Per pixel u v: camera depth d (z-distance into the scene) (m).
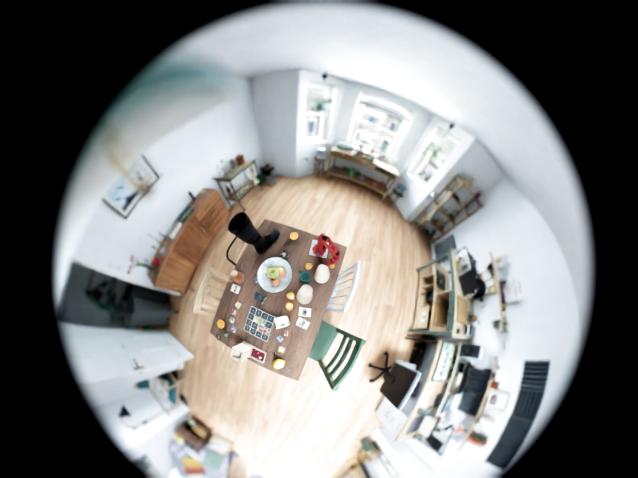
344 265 1.864
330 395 1.200
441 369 0.745
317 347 1.059
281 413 0.980
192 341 1.095
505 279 0.479
